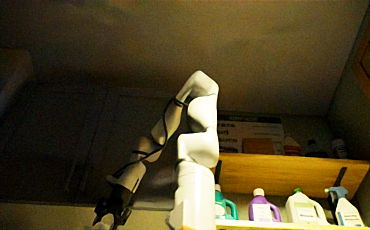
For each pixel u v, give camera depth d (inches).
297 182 71.49
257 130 88.33
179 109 53.47
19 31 80.50
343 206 64.00
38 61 85.32
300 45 81.03
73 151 63.91
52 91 75.79
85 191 56.74
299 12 76.16
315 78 86.48
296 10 75.90
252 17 77.11
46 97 74.33
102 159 62.90
